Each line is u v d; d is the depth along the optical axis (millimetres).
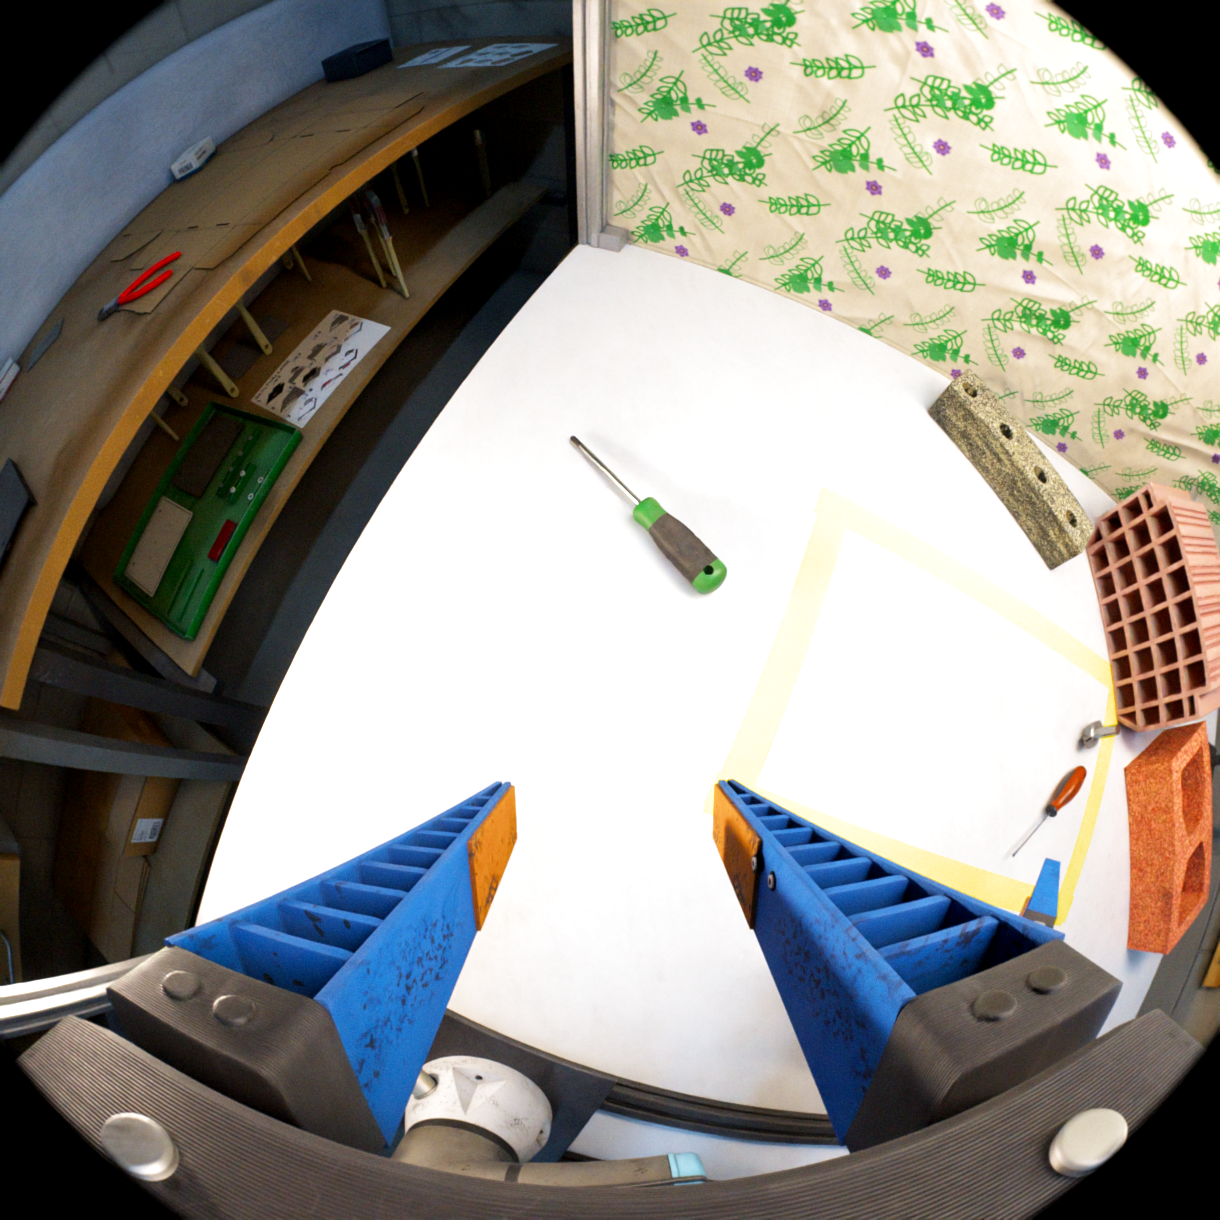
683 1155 201
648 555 494
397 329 930
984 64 180
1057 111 173
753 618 478
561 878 413
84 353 395
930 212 381
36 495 333
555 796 433
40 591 312
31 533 320
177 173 510
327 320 946
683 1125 311
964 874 405
